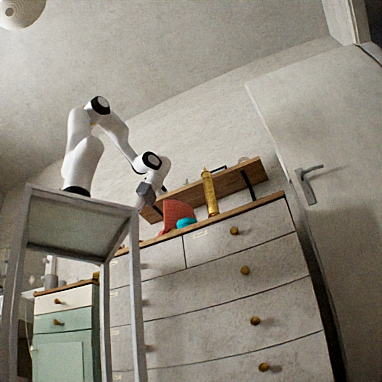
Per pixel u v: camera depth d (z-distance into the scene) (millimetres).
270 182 1715
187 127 2334
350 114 1456
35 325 1360
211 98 2401
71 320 1274
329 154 1402
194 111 2407
